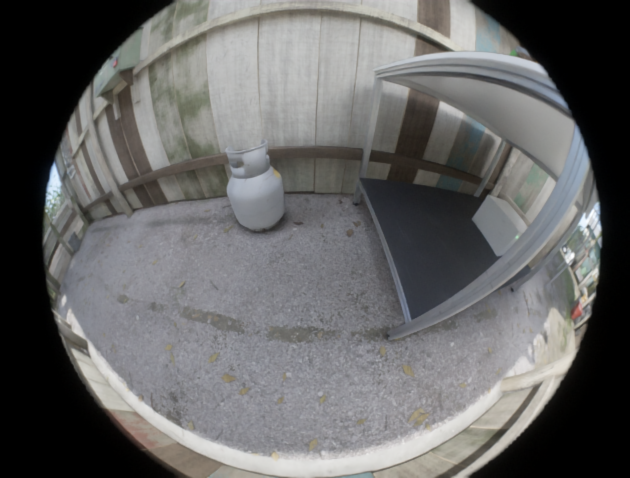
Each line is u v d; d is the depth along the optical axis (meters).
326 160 1.006
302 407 0.378
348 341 0.563
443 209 0.820
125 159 0.634
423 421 0.286
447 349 0.499
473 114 0.546
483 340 0.483
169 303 0.566
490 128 0.572
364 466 0.168
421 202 0.841
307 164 1.021
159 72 0.289
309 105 0.727
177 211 1.050
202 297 0.629
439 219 0.748
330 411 0.370
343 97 0.695
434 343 0.530
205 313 0.580
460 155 0.902
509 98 0.112
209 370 0.417
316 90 0.660
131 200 0.964
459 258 0.573
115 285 0.511
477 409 0.225
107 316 0.345
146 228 0.902
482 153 0.841
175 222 0.961
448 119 0.711
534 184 0.551
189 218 0.994
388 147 0.928
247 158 0.617
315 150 0.905
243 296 0.664
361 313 0.645
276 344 0.538
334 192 1.206
